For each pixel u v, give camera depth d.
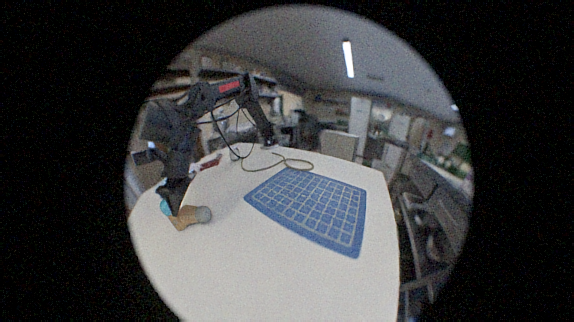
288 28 0.407
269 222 0.203
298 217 0.212
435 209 0.270
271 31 0.426
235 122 1.314
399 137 1.966
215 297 0.072
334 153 2.073
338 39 0.514
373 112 2.059
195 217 0.154
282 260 0.141
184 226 0.149
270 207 0.233
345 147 1.839
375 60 0.680
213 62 0.538
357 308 0.071
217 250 0.136
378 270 0.109
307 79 2.035
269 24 0.328
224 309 0.063
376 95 2.066
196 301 0.055
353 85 1.934
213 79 0.682
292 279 0.117
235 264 0.124
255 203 0.241
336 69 1.303
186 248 0.117
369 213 0.215
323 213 0.220
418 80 0.562
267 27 0.362
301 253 0.152
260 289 0.100
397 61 0.486
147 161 0.064
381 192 0.279
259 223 0.199
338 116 3.164
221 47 0.448
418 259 0.283
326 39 0.551
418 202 0.644
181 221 0.143
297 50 0.823
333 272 0.123
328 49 0.743
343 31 0.377
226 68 0.648
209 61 0.441
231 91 0.188
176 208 0.127
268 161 0.455
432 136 1.516
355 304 0.077
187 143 0.118
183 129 0.097
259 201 0.247
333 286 0.105
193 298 0.056
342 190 0.284
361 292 0.089
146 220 0.119
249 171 0.371
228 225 0.186
